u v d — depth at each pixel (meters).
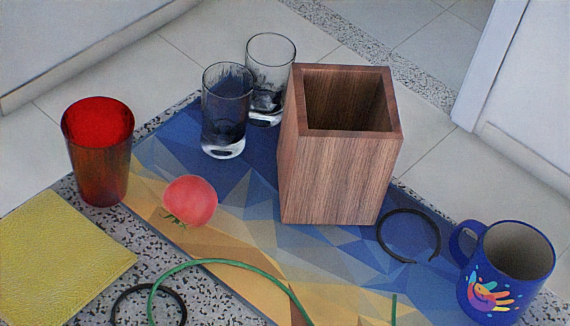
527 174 2.349
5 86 2.217
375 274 0.976
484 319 0.937
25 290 0.905
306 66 0.952
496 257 0.974
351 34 2.647
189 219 0.947
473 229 0.926
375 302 0.952
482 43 2.217
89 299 0.909
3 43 2.117
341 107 1.002
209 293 0.939
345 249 0.994
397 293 0.962
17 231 0.953
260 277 0.956
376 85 0.975
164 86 2.413
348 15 2.705
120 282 0.935
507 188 2.307
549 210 2.273
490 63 2.235
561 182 2.292
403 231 1.020
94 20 2.331
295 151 0.903
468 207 2.249
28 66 2.239
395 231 1.019
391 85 0.947
